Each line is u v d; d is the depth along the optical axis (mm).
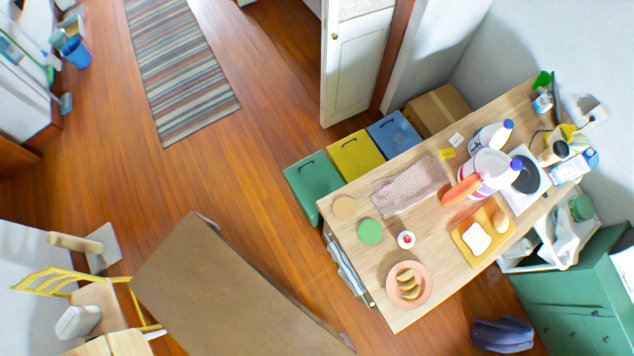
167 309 1397
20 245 1315
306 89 2378
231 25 2676
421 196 1111
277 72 2446
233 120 2288
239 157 2177
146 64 2536
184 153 2198
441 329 1727
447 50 1637
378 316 1777
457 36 1535
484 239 1024
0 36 1477
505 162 930
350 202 1108
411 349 1691
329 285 1855
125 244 1951
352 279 1109
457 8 1267
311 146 2198
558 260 1160
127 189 2101
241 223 2006
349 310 1796
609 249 1046
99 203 2062
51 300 1364
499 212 1037
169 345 1708
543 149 1181
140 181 2123
